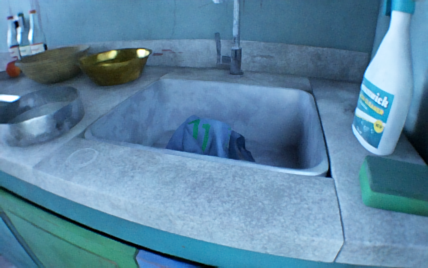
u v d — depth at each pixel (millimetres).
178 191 278
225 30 718
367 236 206
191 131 570
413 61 388
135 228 328
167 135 705
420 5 349
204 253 309
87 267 433
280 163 577
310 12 622
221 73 702
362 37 607
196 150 506
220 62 663
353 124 387
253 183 288
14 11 900
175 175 304
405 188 217
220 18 704
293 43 679
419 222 210
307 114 536
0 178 429
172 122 722
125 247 353
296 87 593
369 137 329
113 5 771
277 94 593
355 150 341
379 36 562
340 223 225
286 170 308
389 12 299
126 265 366
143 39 805
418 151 354
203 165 322
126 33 811
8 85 731
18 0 865
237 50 631
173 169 315
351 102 510
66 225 383
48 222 392
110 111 480
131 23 788
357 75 631
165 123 717
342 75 645
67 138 387
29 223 430
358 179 283
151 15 756
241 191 276
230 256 296
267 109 619
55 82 696
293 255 233
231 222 237
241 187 282
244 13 677
